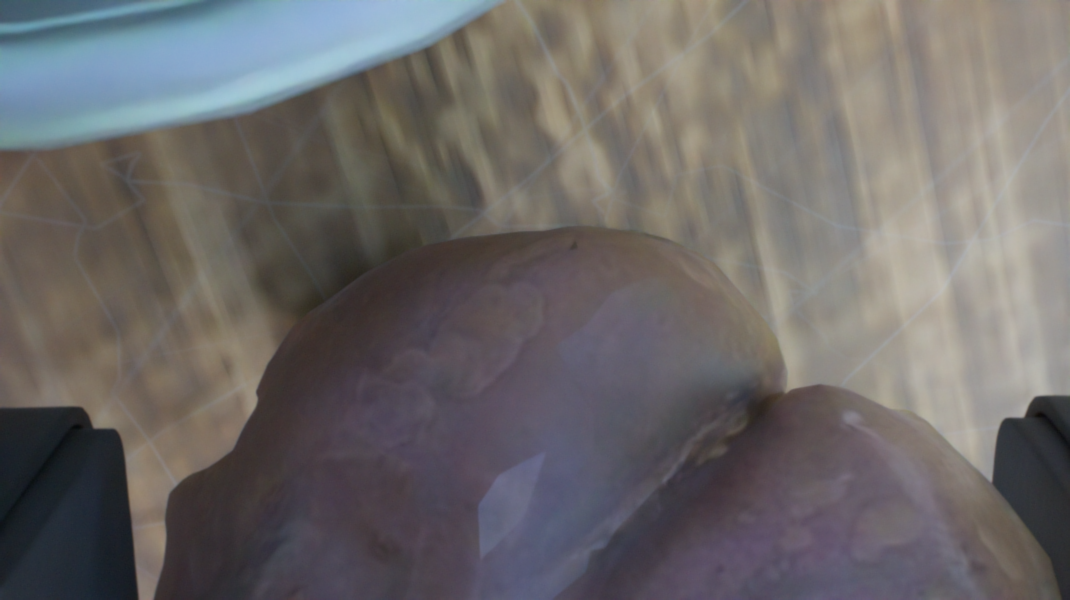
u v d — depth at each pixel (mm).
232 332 101
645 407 83
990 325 108
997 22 100
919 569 74
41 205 97
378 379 85
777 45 99
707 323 85
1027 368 109
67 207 97
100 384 101
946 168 103
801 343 106
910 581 73
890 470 76
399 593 80
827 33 99
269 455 88
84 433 86
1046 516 83
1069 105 103
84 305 99
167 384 102
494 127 98
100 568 86
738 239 103
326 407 86
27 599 74
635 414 82
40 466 81
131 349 100
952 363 108
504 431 81
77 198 97
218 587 86
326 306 94
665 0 97
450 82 97
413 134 98
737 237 103
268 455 88
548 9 96
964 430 110
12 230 97
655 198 101
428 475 81
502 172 99
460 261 88
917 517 75
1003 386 109
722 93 99
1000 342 108
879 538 74
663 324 84
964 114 102
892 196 103
